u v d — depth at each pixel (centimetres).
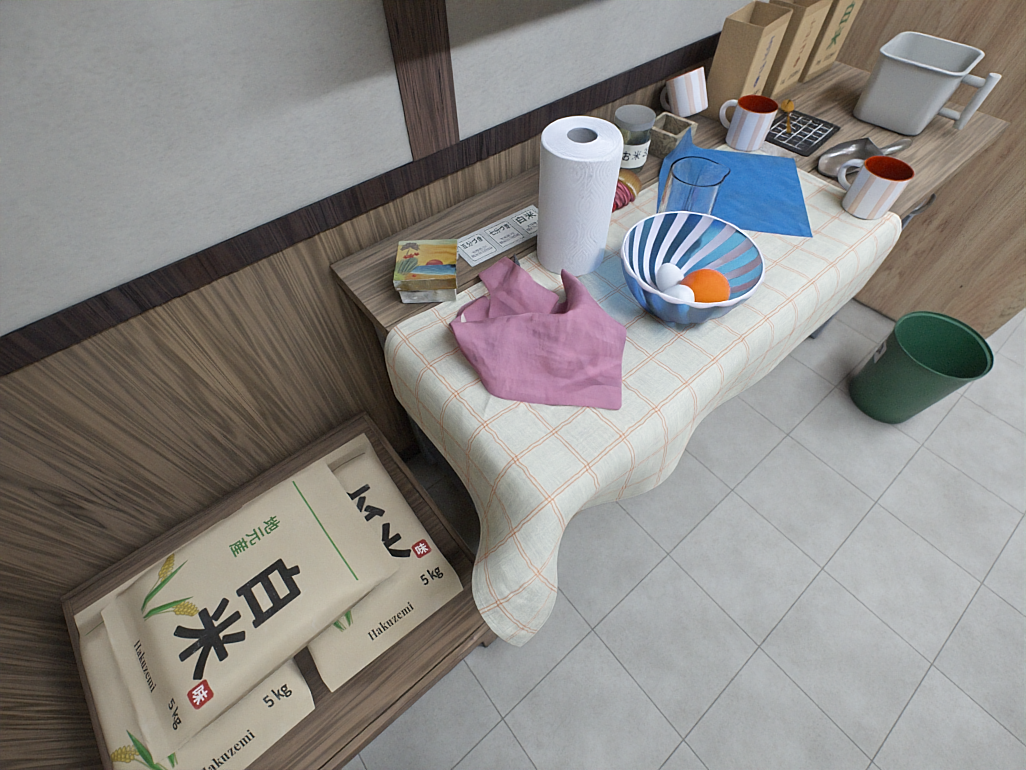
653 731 111.7
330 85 68.3
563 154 67.5
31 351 64.9
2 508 76.8
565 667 119.3
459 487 129.3
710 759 108.7
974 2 124.0
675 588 129.7
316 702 85.6
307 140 71.1
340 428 117.9
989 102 132.0
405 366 75.4
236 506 106.7
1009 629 123.1
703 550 135.4
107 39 51.2
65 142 54.3
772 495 144.5
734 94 108.9
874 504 142.6
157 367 78.6
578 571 132.4
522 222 93.4
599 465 63.7
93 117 54.4
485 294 82.2
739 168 103.1
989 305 157.7
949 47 108.0
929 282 167.2
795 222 92.5
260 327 86.5
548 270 85.4
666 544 136.4
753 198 97.0
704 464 150.5
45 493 80.0
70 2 47.9
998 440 154.4
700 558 134.1
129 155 58.7
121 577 98.1
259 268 79.1
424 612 89.8
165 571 81.4
